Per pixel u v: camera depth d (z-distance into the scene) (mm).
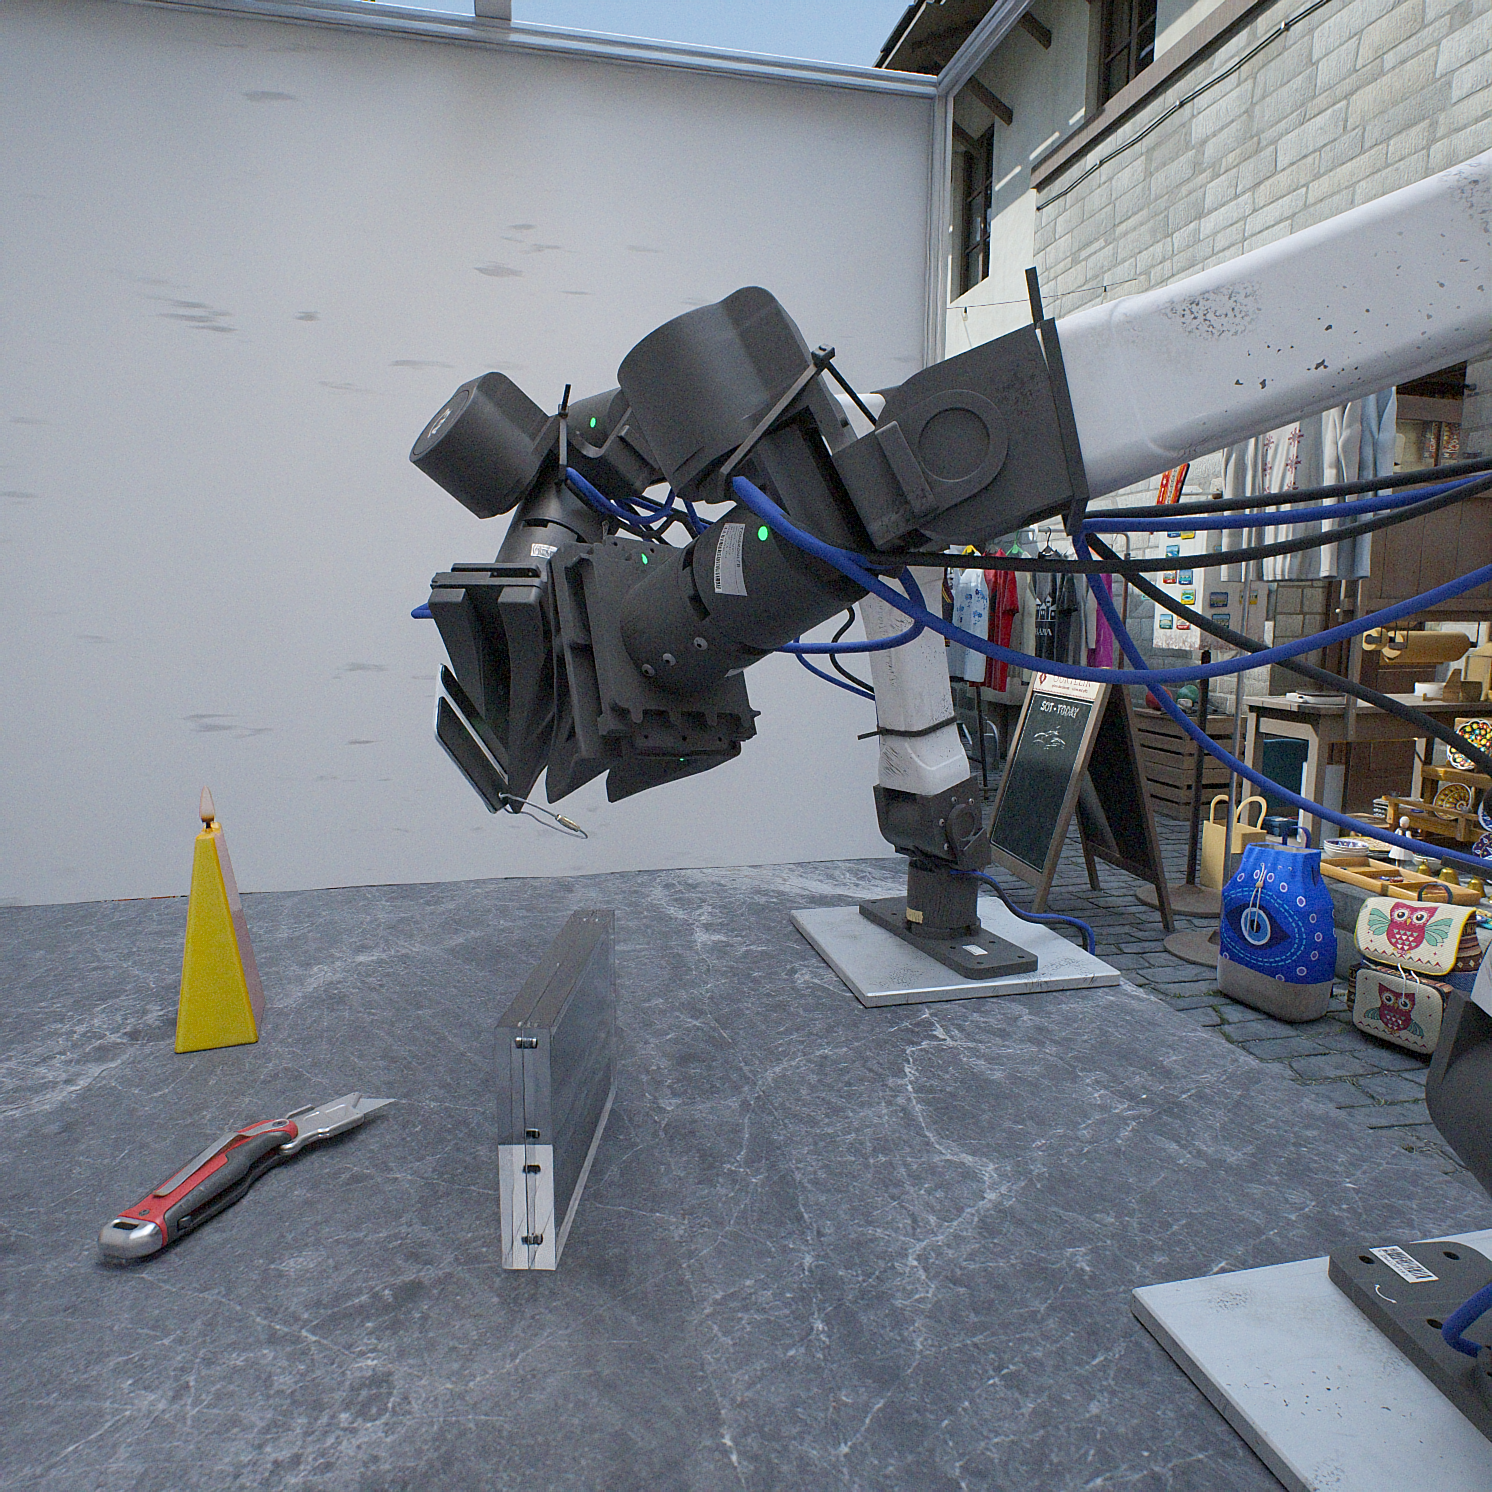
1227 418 320
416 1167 549
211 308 993
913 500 329
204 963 689
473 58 1015
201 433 1006
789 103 1089
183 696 1037
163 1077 653
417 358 1040
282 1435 371
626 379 376
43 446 975
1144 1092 637
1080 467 324
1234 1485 351
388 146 1008
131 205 966
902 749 830
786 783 1195
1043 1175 543
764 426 351
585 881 1125
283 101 980
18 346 959
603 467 602
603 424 601
